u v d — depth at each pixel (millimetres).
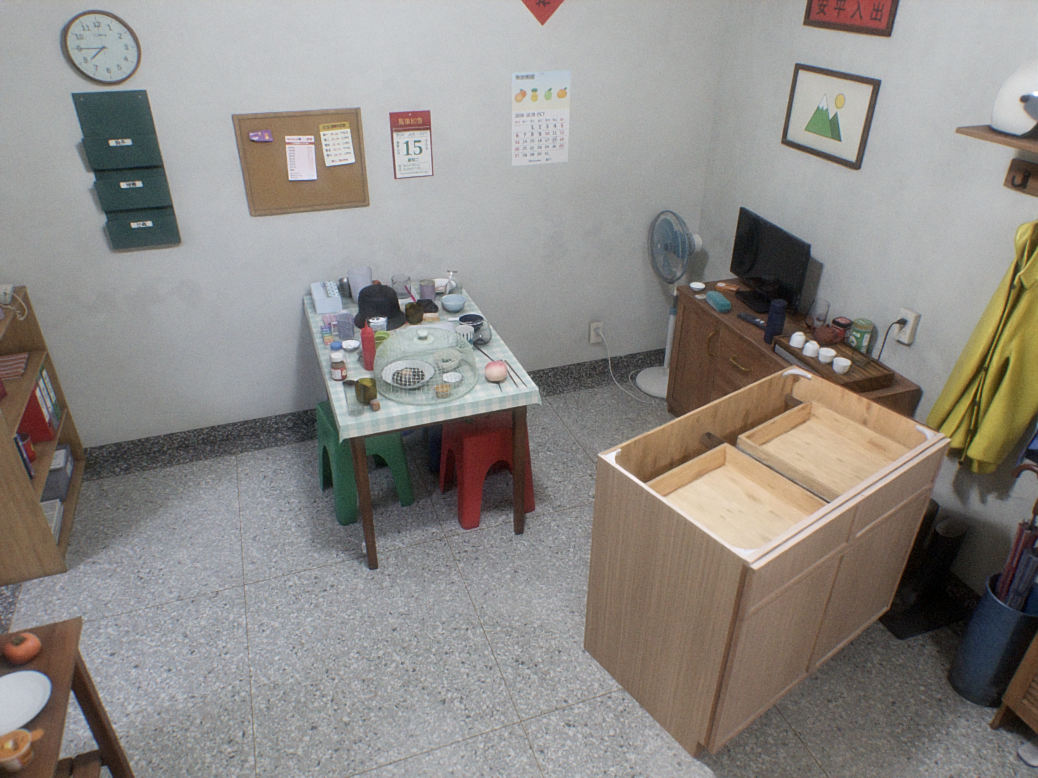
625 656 2519
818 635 2423
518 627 2821
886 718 2501
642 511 2195
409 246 3694
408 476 3370
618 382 4416
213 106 3099
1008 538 2690
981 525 2790
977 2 2457
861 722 2488
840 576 2304
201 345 3571
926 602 2906
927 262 2819
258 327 3626
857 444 2613
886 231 2978
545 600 2939
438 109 3422
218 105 3103
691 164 4025
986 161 2524
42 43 2798
